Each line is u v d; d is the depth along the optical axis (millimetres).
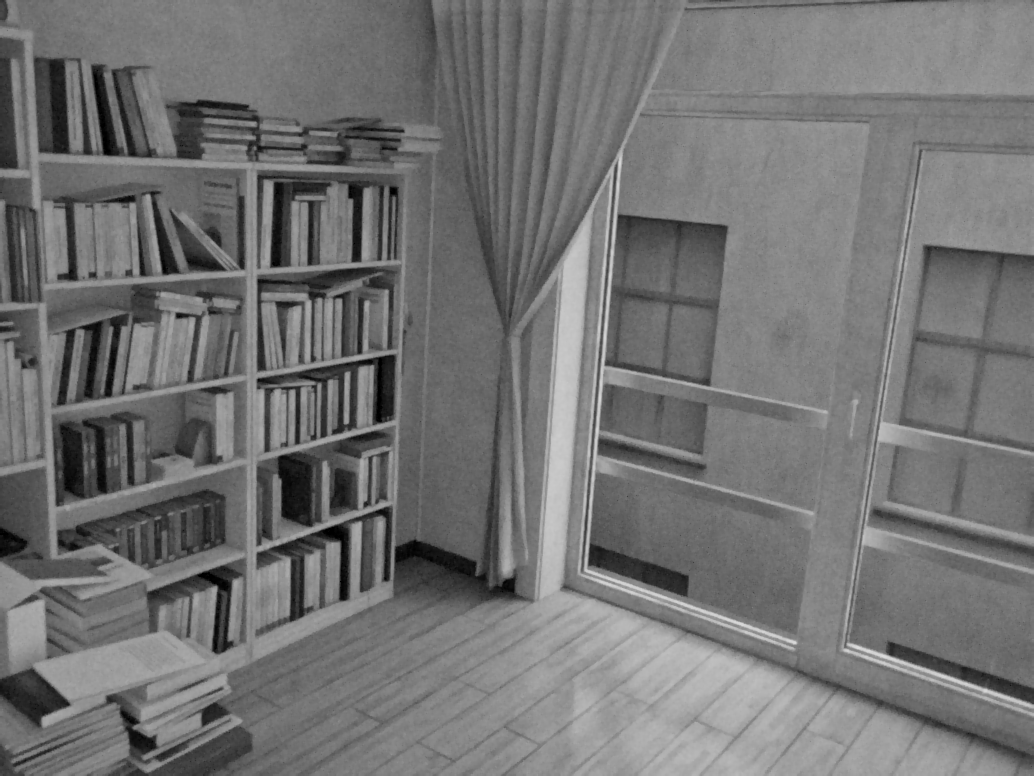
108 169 2973
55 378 2753
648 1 3343
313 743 3093
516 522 4078
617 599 4174
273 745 3070
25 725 1635
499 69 3694
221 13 3220
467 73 3843
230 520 3445
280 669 3508
